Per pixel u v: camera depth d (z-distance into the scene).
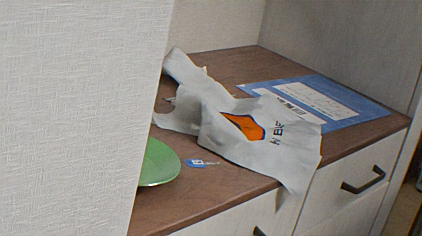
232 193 0.853
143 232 0.746
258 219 0.925
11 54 0.489
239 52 1.453
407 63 1.221
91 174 0.614
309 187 1.005
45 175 0.575
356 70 1.330
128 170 0.648
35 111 0.532
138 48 0.575
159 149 0.902
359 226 1.296
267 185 0.891
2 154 0.531
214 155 0.950
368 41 1.289
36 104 0.529
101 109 0.581
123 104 0.597
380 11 1.246
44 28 0.498
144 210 0.789
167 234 0.774
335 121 1.143
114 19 0.540
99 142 0.600
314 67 1.421
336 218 1.163
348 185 1.089
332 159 1.013
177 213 0.792
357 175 1.139
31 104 0.526
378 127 1.157
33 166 0.560
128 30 0.556
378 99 1.299
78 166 0.597
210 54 1.404
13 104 0.514
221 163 0.929
